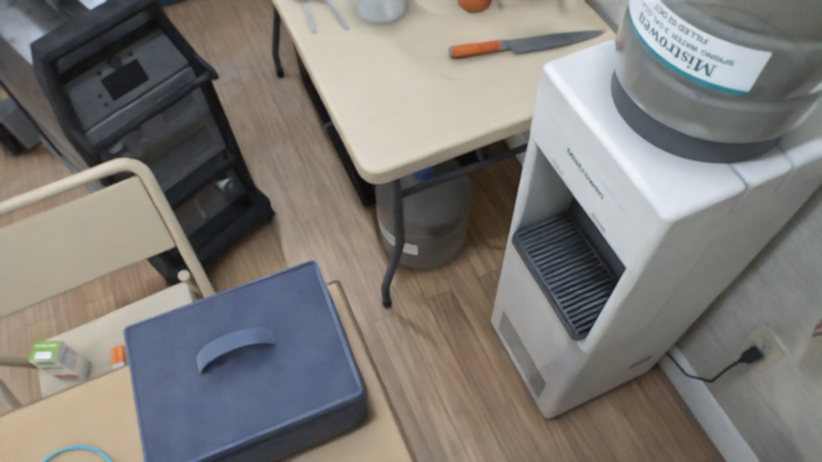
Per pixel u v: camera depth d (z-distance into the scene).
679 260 0.898
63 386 1.170
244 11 2.444
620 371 1.422
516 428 1.555
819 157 0.800
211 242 1.712
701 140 0.763
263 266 1.821
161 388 0.749
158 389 0.749
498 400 1.593
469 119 1.132
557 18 1.276
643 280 0.900
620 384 1.573
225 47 2.334
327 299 0.810
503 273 1.420
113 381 0.899
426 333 1.697
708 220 0.806
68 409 0.878
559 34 1.239
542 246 1.228
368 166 1.078
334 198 1.948
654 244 0.799
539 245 1.229
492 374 1.631
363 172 1.089
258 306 0.806
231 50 2.324
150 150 1.407
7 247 1.018
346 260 1.826
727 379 1.396
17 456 0.845
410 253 1.717
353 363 0.764
